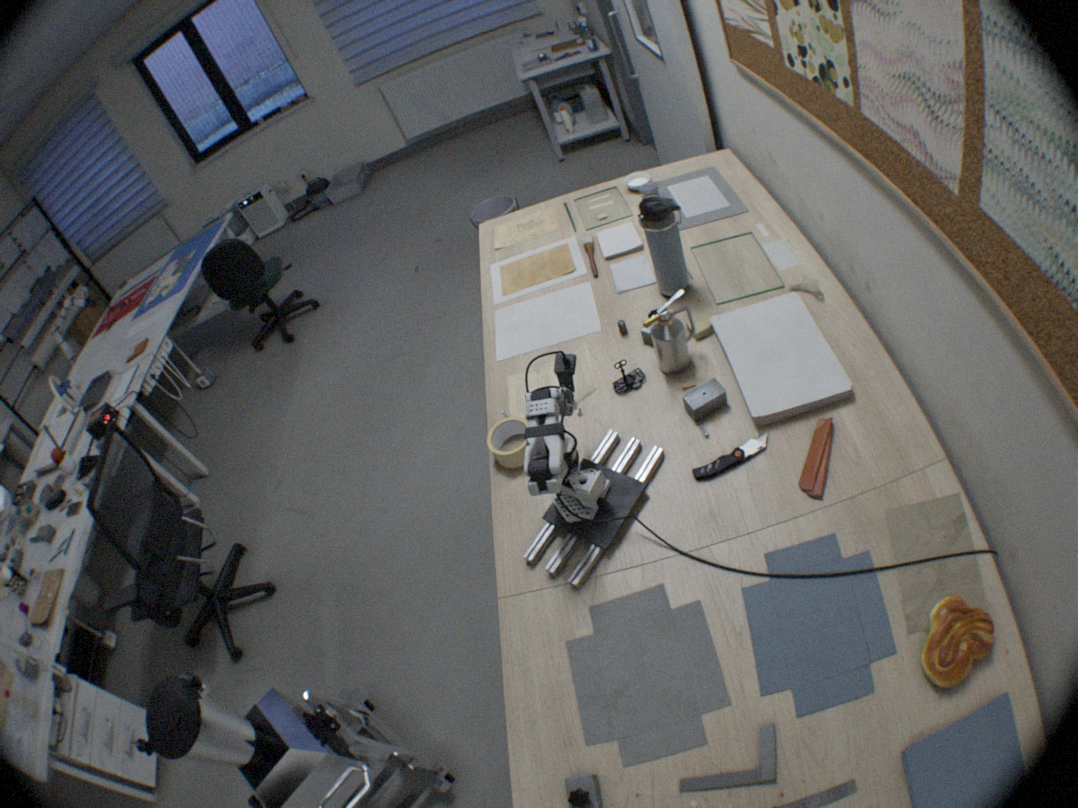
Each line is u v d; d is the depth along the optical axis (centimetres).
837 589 80.9
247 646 222.2
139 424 389.8
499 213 349.8
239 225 529.4
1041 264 45.0
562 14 421.7
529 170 404.3
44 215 461.3
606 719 81.9
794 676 74.9
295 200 534.5
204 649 228.1
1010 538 65.2
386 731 167.2
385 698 188.4
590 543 104.4
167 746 95.7
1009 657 58.0
